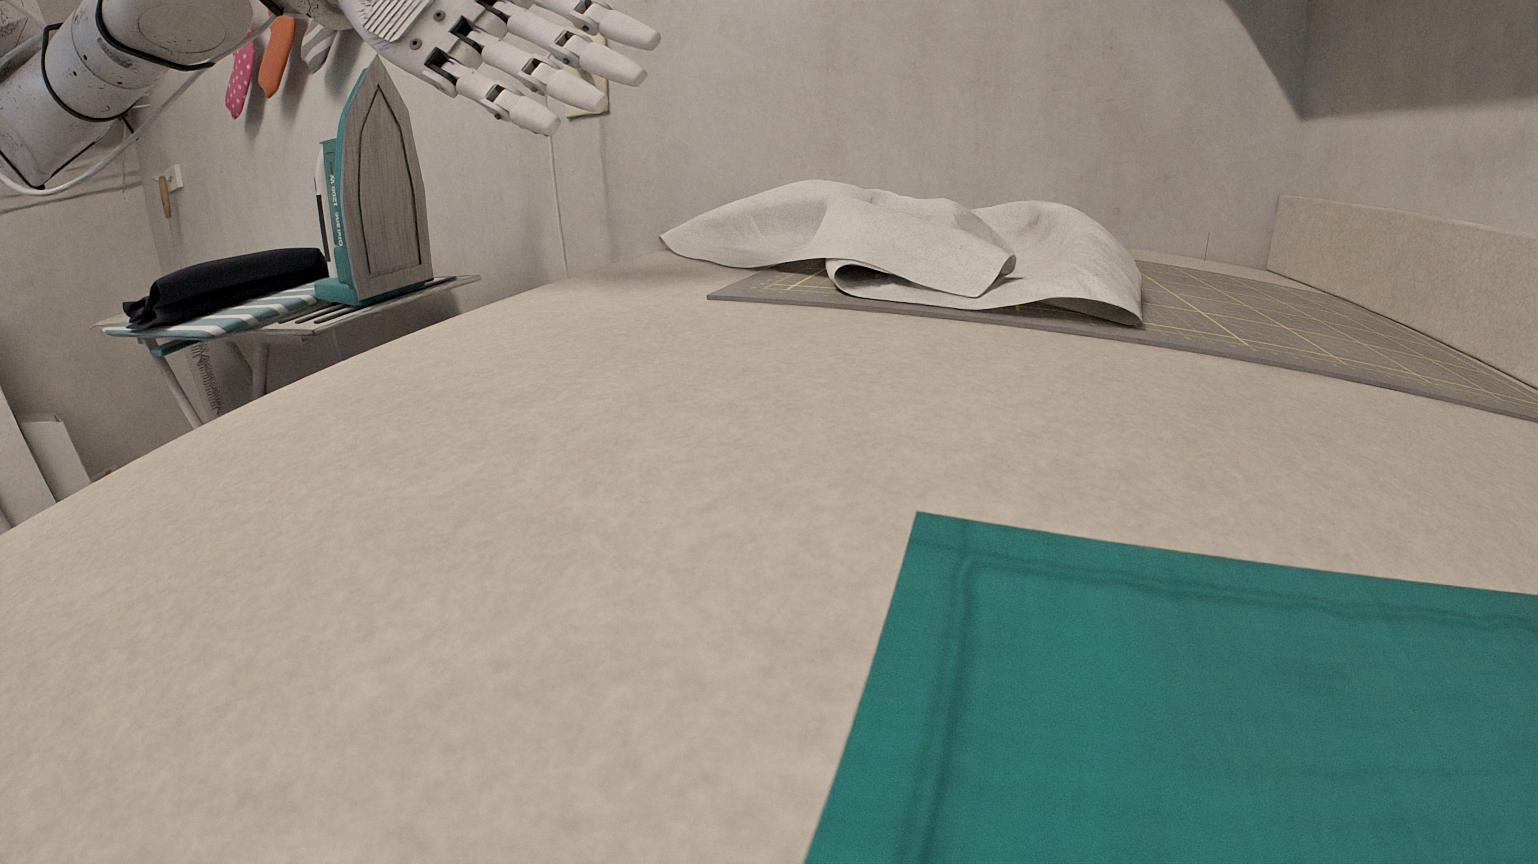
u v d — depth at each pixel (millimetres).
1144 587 68
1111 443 110
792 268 295
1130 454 106
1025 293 207
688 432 116
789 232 414
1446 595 55
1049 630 63
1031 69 491
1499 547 63
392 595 67
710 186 644
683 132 622
